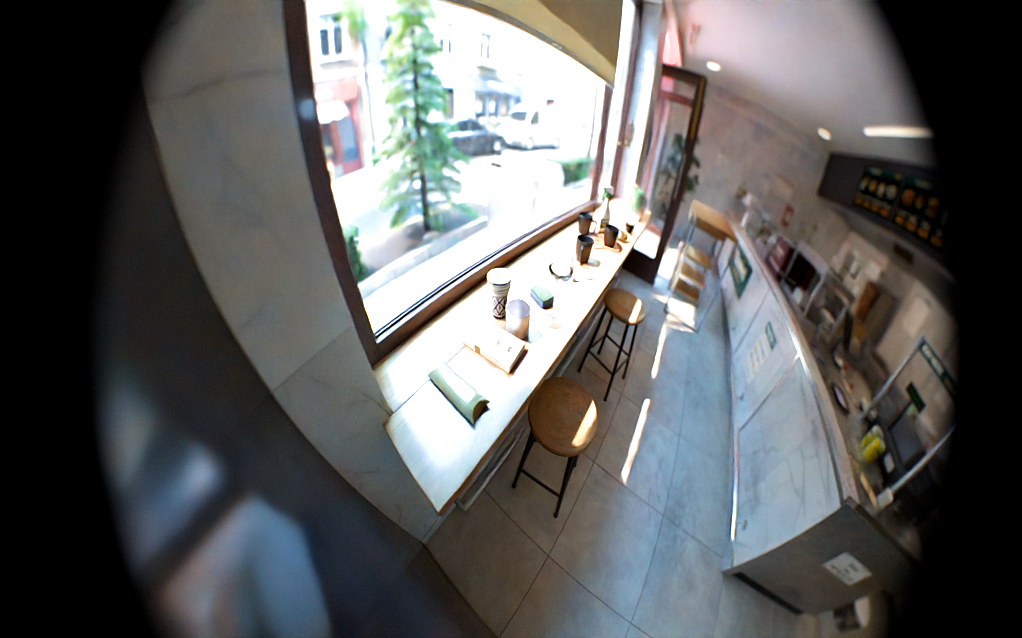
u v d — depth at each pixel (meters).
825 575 0.352
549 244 1.289
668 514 1.132
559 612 0.849
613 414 1.598
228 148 0.123
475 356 0.731
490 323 0.792
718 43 1.498
